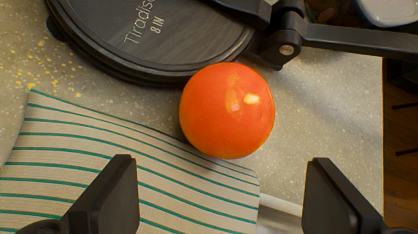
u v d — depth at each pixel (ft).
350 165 1.073
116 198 0.293
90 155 0.666
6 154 0.673
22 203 0.625
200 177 0.755
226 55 0.835
